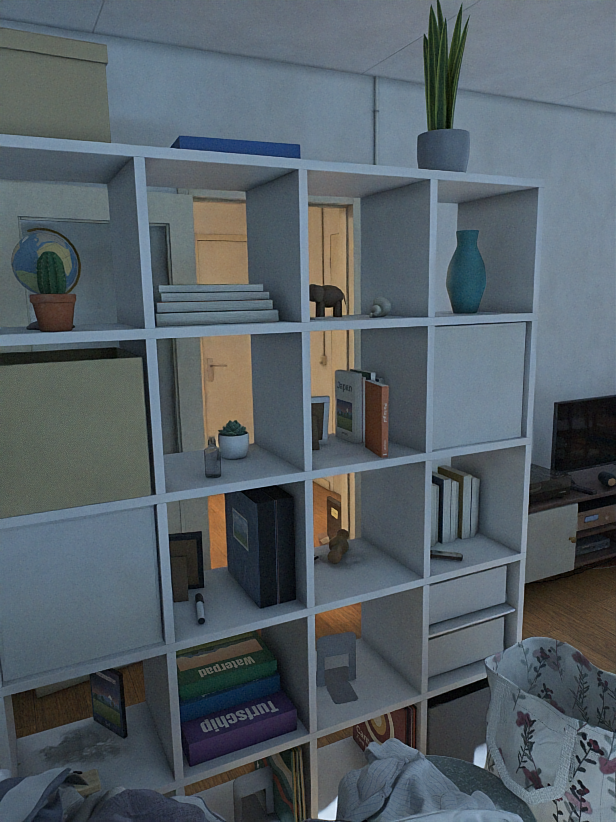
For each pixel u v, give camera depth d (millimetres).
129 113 2526
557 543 3294
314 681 1679
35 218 2312
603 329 3930
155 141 2586
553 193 3571
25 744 1680
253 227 1707
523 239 1813
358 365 3173
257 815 1887
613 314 3947
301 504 1598
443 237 3289
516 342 1828
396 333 1791
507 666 1608
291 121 2827
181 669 1727
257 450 1783
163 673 1539
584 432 3636
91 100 1270
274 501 1601
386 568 1858
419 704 1874
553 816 1353
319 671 1892
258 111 2754
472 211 1993
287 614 1607
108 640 1431
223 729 1629
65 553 1357
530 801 1355
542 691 1664
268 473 1554
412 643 1876
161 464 1397
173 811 886
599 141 3661
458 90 3185
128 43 2483
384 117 3027
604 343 3954
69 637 1390
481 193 1844
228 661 1761
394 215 1743
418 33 2478
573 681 1567
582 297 3804
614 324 3966
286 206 1505
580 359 3883
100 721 1749
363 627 2145
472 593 1942
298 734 1700
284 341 1594
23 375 1243
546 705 1356
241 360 5192
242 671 1727
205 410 5112
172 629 1473
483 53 2700
